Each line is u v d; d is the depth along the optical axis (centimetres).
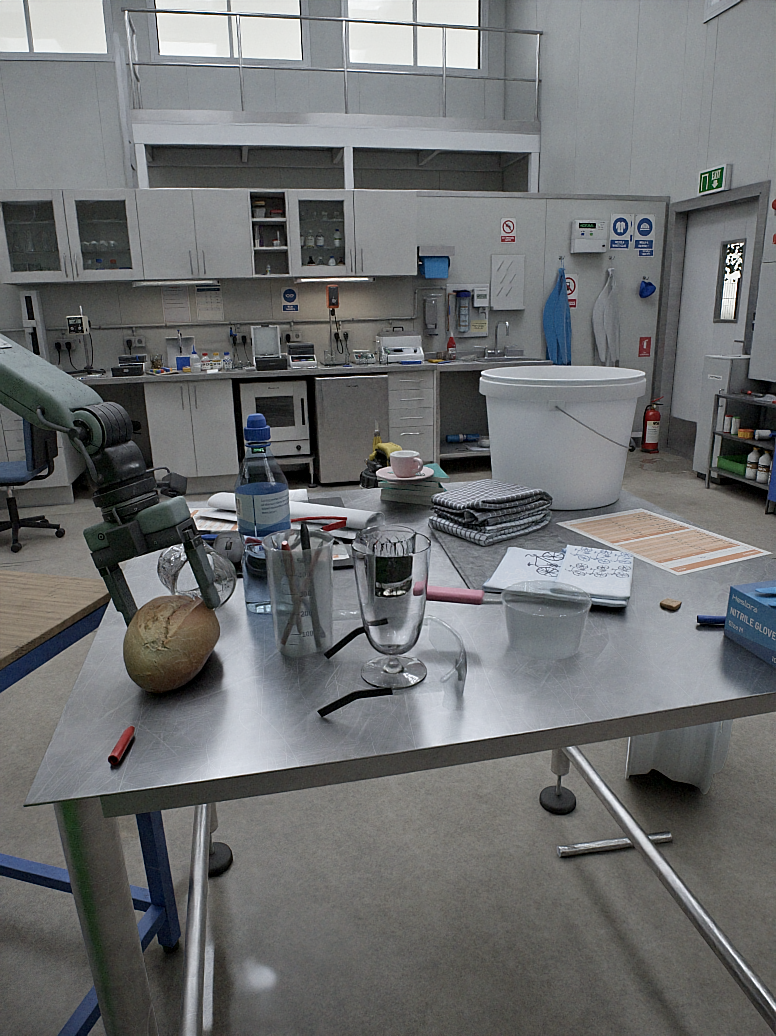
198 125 750.3
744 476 475.7
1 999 135.0
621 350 628.4
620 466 136.9
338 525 114.4
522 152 834.3
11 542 419.8
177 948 146.3
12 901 158.9
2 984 138.2
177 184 872.2
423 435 540.6
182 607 75.5
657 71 595.4
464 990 136.3
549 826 180.3
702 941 145.2
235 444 511.6
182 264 501.3
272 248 512.4
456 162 928.8
